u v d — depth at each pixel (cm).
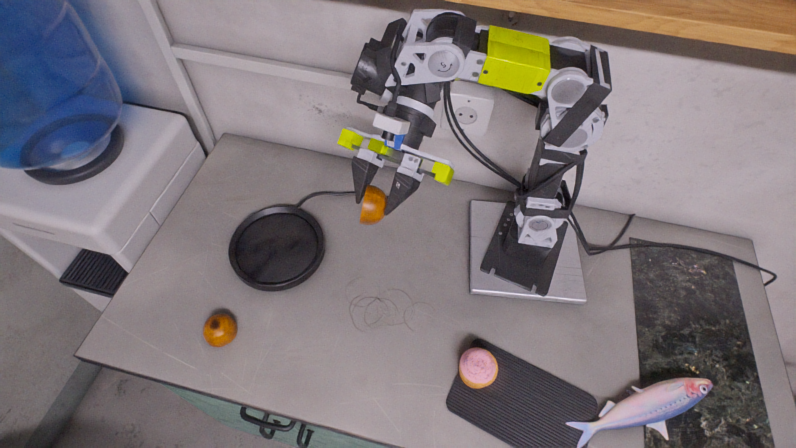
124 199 83.9
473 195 95.1
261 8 75.2
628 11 42.3
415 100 57.2
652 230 91.0
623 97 72.0
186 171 100.7
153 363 73.0
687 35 42.7
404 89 55.6
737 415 70.3
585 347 76.3
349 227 89.5
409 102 57.3
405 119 57.5
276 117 96.1
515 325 78.3
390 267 84.5
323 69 81.8
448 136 88.3
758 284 84.3
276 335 76.2
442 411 69.8
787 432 69.2
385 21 71.5
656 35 63.0
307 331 76.8
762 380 73.8
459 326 78.0
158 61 91.2
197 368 72.7
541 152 62.7
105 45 91.2
